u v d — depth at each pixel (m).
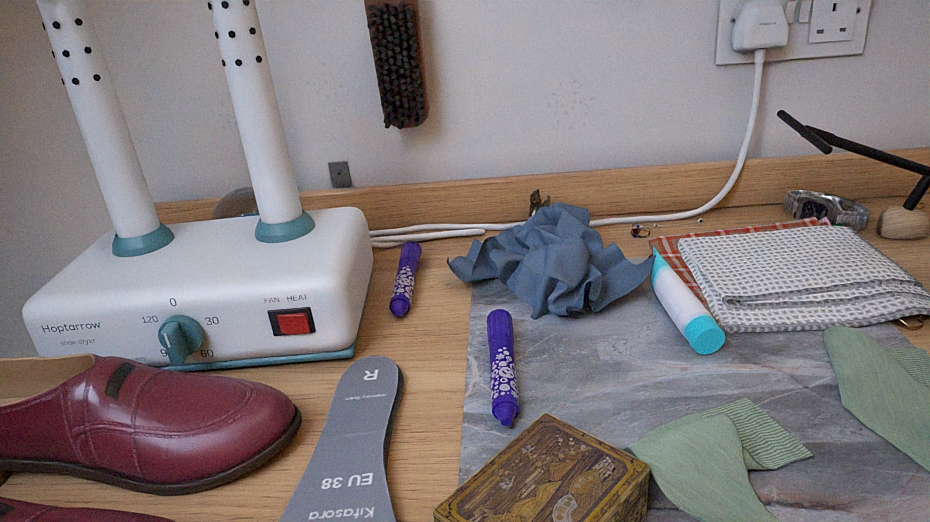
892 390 0.388
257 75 0.464
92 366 0.388
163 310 0.456
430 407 0.428
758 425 0.378
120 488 0.386
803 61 0.631
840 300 0.475
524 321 0.511
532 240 0.562
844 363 0.406
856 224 0.583
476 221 0.696
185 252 0.511
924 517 0.311
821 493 0.332
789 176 0.653
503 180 0.674
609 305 0.521
